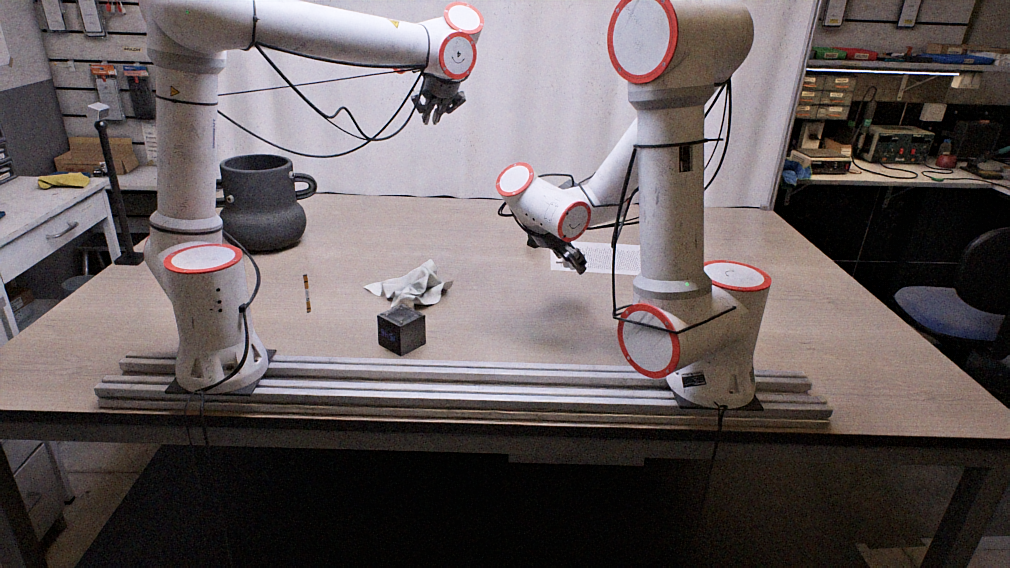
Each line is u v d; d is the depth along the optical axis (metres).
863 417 1.138
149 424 1.088
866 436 1.097
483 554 1.552
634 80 0.859
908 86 2.708
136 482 1.727
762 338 1.381
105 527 1.586
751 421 1.098
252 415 1.083
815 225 2.966
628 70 0.863
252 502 1.677
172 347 1.266
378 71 2.003
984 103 2.749
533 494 1.738
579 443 1.117
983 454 1.127
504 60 1.992
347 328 1.358
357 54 1.029
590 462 1.848
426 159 2.125
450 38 1.102
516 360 1.267
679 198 0.886
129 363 1.141
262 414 1.087
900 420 1.134
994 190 2.487
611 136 2.105
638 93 0.862
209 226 1.106
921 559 1.883
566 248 1.351
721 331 0.968
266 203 1.636
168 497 1.682
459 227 1.923
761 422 1.099
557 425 1.088
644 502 1.725
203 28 0.899
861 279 3.098
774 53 1.984
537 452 1.126
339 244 1.772
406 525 1.625
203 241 1.104
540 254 1.757
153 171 2.603
